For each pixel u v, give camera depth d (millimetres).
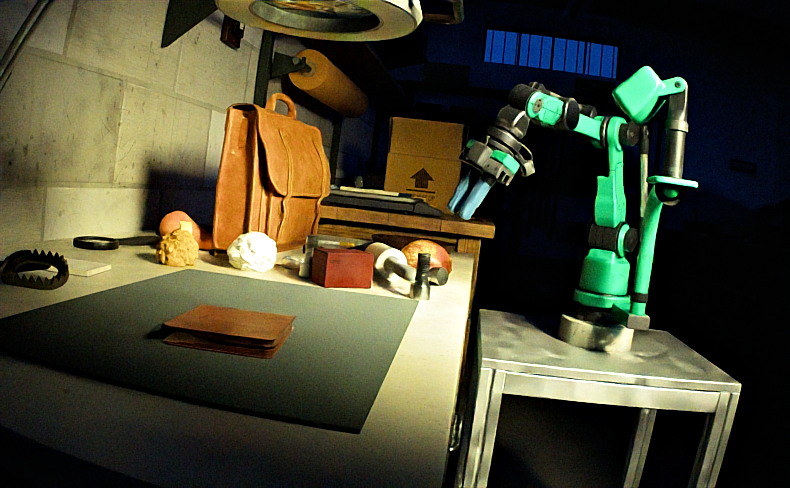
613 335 1078
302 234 1271
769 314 2210
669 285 3380
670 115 776
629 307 1052
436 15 581
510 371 956
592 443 2463
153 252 1002
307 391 413
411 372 504
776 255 2174
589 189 5760
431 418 401
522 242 5900
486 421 964
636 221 5749
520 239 5486
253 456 308
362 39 637
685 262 3138
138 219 1309
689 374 956
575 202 5811
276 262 1070
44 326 457
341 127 3125
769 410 2233
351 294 818
